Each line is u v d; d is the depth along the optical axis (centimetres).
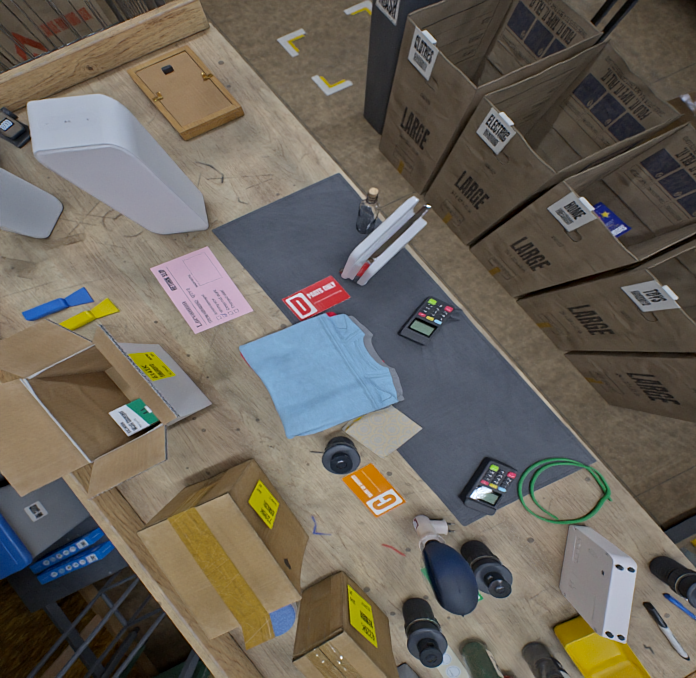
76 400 33.3
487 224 110.0
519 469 40.0
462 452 40.1
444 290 41.9
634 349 94.9
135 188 30.7
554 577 39.2
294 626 38.6
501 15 92.9
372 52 103.6
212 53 44.4
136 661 114.3
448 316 39.8
